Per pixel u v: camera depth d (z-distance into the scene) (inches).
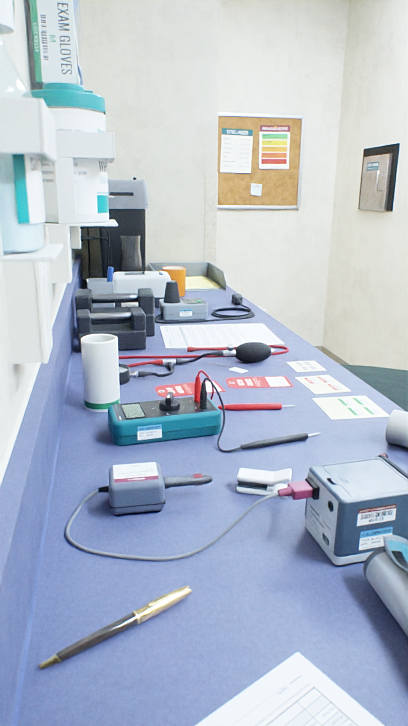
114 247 73.92
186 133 83.24
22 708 14.59
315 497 20.98
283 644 16.73
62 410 34.36
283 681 15.43
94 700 14.83
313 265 159.43
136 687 15.23
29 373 27.61
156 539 21.76
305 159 149.89
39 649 16.47
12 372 22.56
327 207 155.05
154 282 64.14
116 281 63.54
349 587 19.19
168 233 87.20
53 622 17.51
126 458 28.38
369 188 131.60
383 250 128.78
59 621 17.56
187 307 58.82
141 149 82.73
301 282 160.30
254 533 22.20
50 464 26.23
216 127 83.78
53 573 19.77
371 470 21.54
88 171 27.31
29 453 20.31
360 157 137.76
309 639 16.93
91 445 29.81
